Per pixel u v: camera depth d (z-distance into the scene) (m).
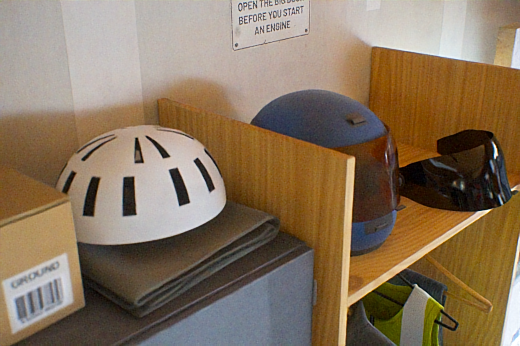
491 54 2.143
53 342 0.742
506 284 1.535
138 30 1.112
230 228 0.929
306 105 1.087
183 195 0.888
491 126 1.447
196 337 0.811
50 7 0.985
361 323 1.272
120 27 1.083
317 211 0.949
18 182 0.788
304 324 0.987
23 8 0.955
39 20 0.978
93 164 0.855
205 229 0.940
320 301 1.001
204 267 0.853
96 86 1.081
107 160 0.854
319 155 0.913
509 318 2.029
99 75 1.079
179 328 0.783
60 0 0.993
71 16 1.014
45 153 1.047
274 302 0.913
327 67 1.522
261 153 1.004
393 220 1.106
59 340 0.746
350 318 1.291
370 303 1.505
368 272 1.049
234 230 0.921
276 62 1.389
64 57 1.025
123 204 0.850
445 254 1.641
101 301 0.821
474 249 1.573
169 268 0.832
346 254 0.942
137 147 0.898
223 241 0.889
